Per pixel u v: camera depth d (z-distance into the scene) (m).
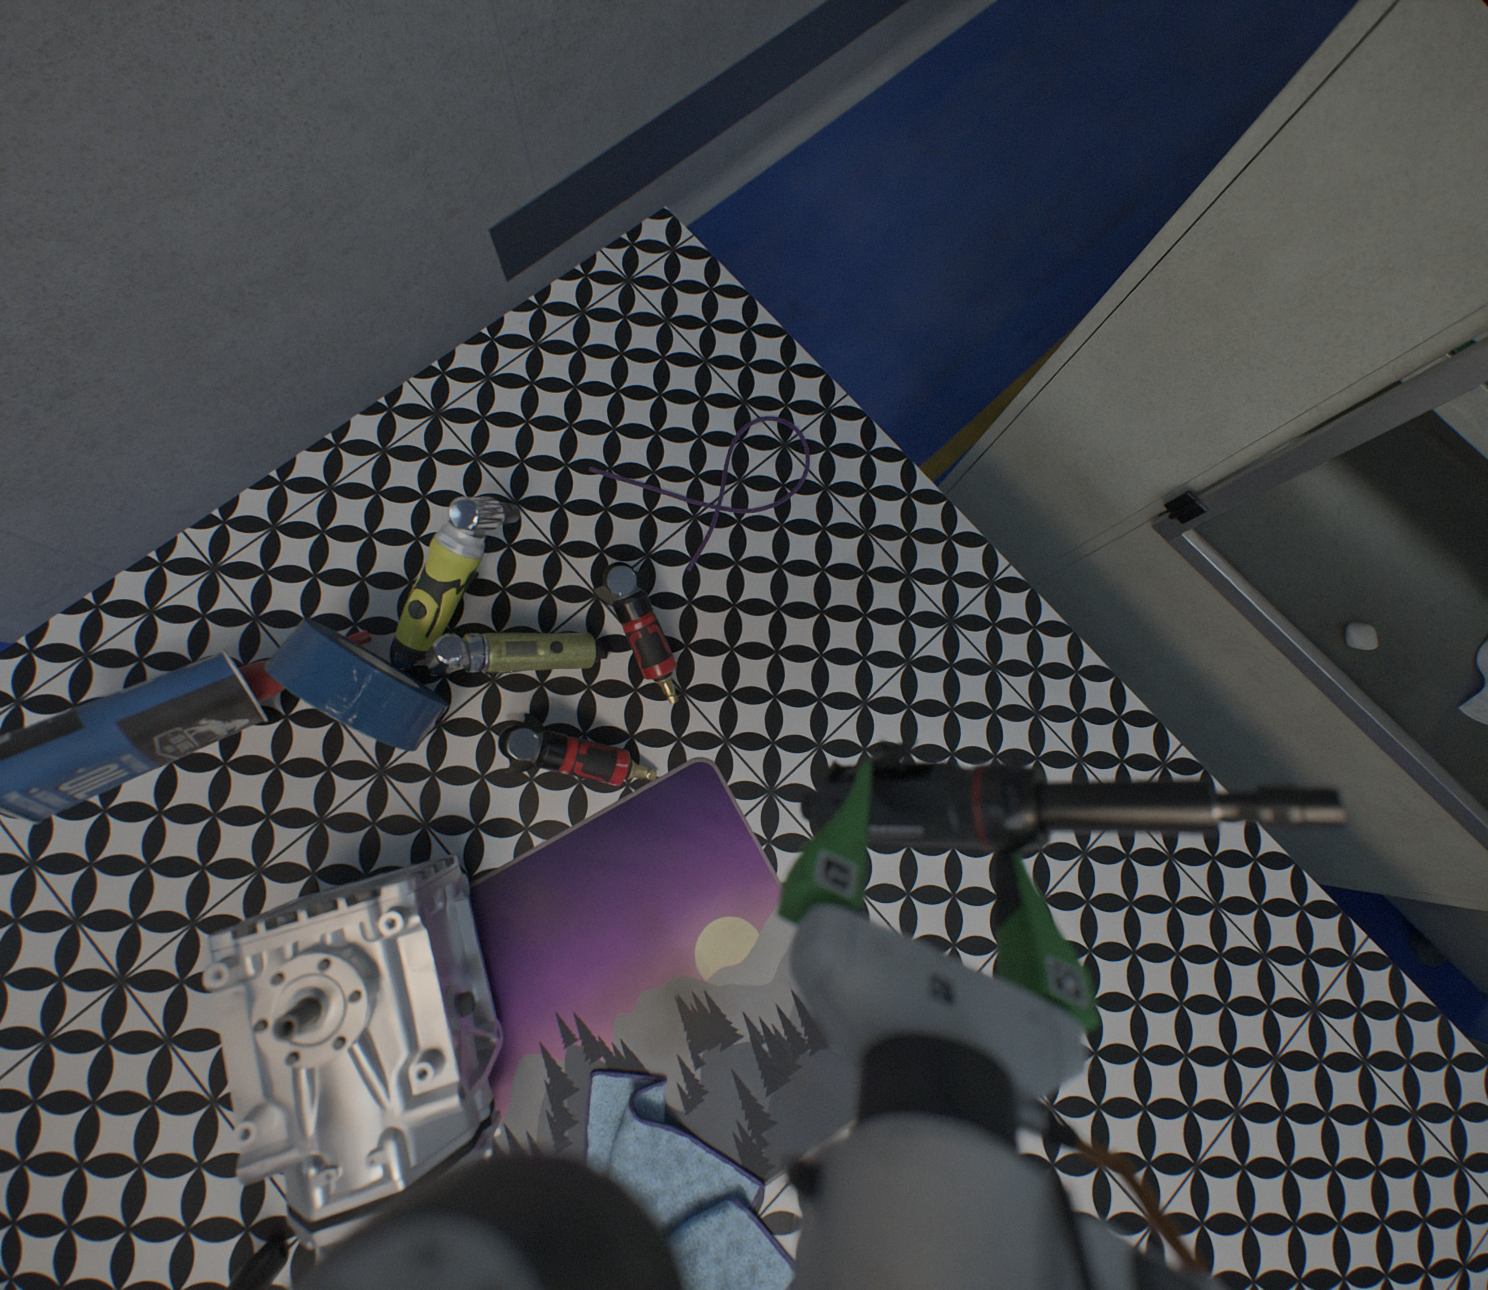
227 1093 0.580
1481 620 0.958
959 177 1.904
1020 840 0.342
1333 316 0.631
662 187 1.661
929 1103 0.224
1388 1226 0.647
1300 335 0.662
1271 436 0.749
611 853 0.646
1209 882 0.697
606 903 0.637
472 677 0.668
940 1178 0.193
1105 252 1.900
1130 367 0.819
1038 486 1.082
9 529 1.155
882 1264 0.181
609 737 0.669
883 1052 0.247
